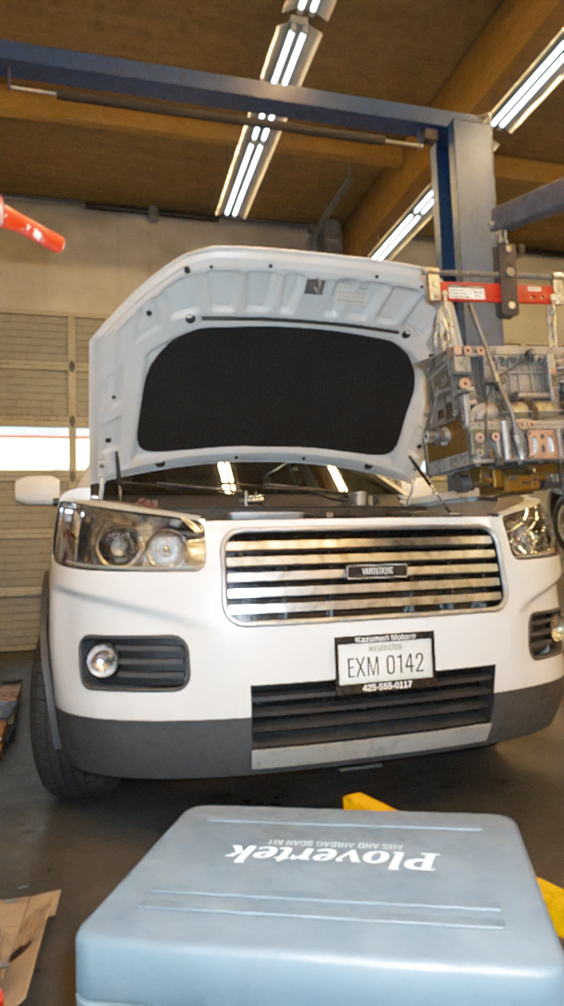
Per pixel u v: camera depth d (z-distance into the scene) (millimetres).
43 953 1506
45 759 2289
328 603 1987
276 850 619
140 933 488
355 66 5835
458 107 5854
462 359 1835
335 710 2031
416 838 636
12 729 3512
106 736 1955
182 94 4101
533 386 1931
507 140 6948
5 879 1875
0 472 7285
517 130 6790
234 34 5439
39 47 3823
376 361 2904
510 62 5121
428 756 2903
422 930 479
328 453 3211
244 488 5081
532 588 2252
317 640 1946
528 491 1887
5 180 7360
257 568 2026
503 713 2171
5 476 7310
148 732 1913
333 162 7230
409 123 4446
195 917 507
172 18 5259
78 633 2036
